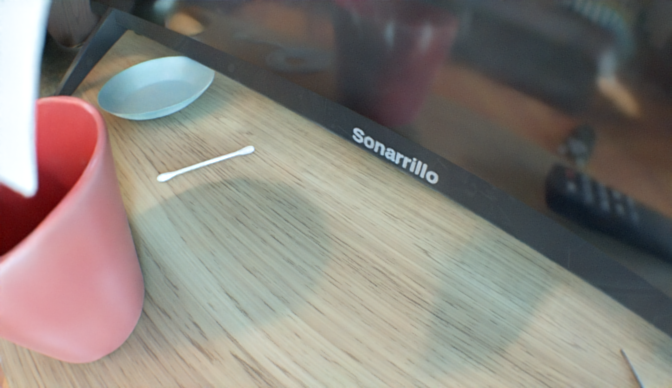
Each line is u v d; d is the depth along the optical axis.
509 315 0.167
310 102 0.166
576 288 0.180
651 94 0.068
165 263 0.174
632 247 0.090
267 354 0.145
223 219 0.202
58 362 0.117
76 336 0.100
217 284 0.169
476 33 0.098
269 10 0.151
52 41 0.309
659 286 0.086
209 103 0.298
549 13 0.079
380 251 0.196
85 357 0.115
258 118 0.285
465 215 0.222
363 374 0.141
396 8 0.111
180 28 0.212
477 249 0.201
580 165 0.094
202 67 0.319
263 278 0.175
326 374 0.140
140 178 0.220
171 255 0.178
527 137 0.103
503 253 0.200
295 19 0.144
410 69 0.121
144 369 0.128
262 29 0.160
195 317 0.153
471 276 0.186
